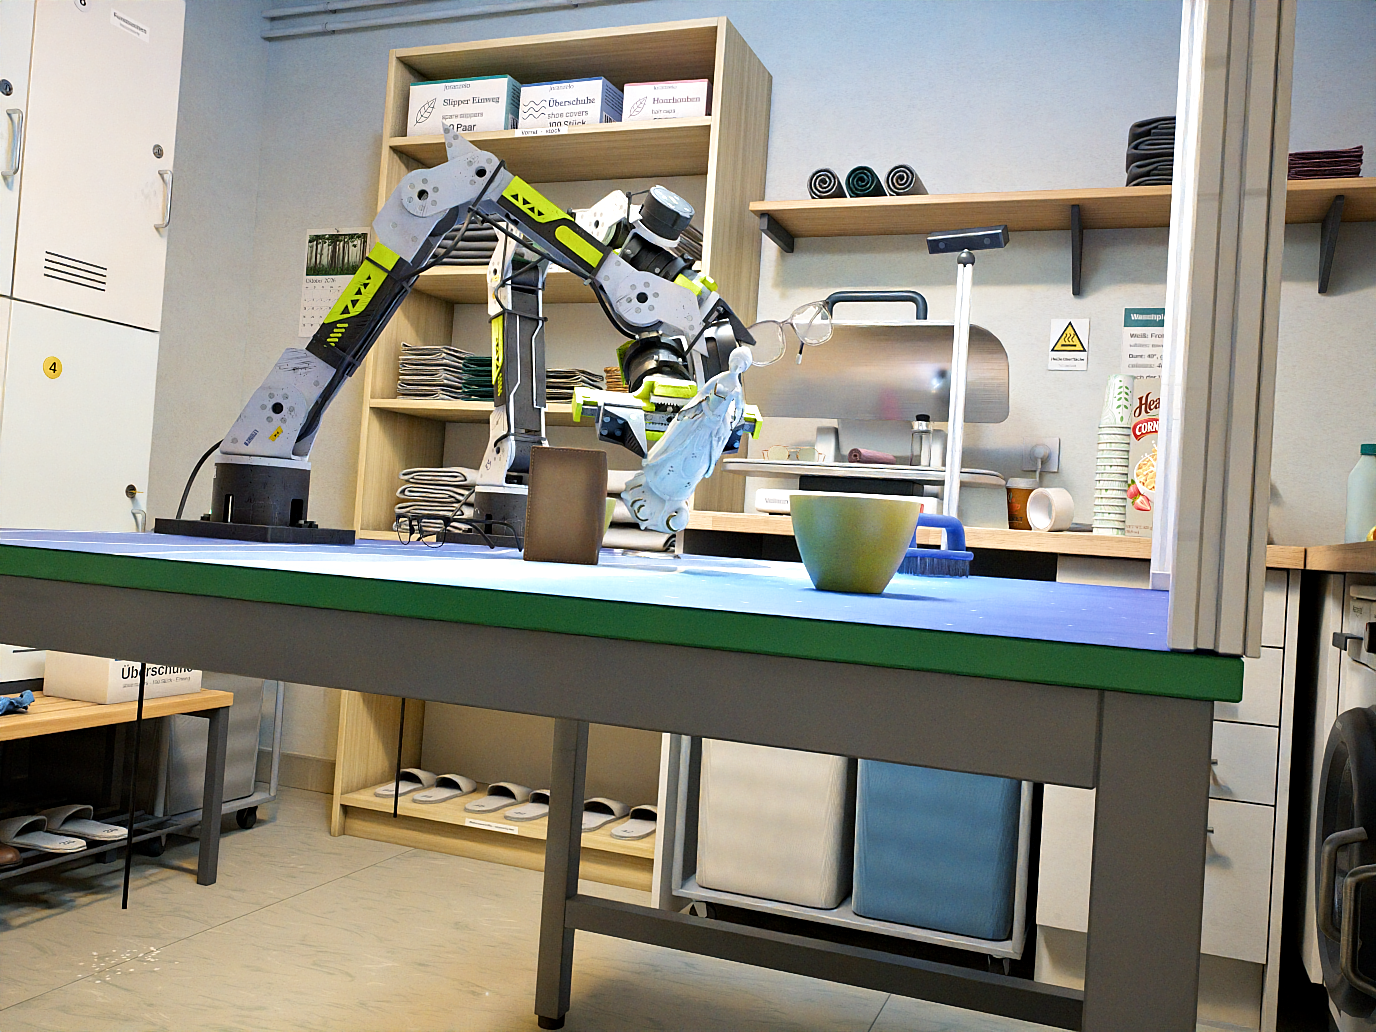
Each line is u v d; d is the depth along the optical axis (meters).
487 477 1.686
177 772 2.876
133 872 2.716
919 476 2.519
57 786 2.945
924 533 2.369
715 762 2.580
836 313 3.097
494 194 1.218
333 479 3.644
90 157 2.612
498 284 1.677
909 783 2.427
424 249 1.248
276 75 3.799
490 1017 2.056
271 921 2.457
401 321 3.264
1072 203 2.674
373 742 3.249
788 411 2.842
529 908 2.651
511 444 1.653
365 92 3.670
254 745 3.122
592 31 2.963
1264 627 2.177
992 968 2.356
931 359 2.652
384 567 0.787
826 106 3.133
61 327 2.566
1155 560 1.736
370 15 3.677
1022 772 0.535
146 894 2.572
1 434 2.447
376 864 2.905
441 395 3.154
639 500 1.110
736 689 0.585
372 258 1.207
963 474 2.494
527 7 3.431
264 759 3.683
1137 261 2.836
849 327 2.682
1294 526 2.688
